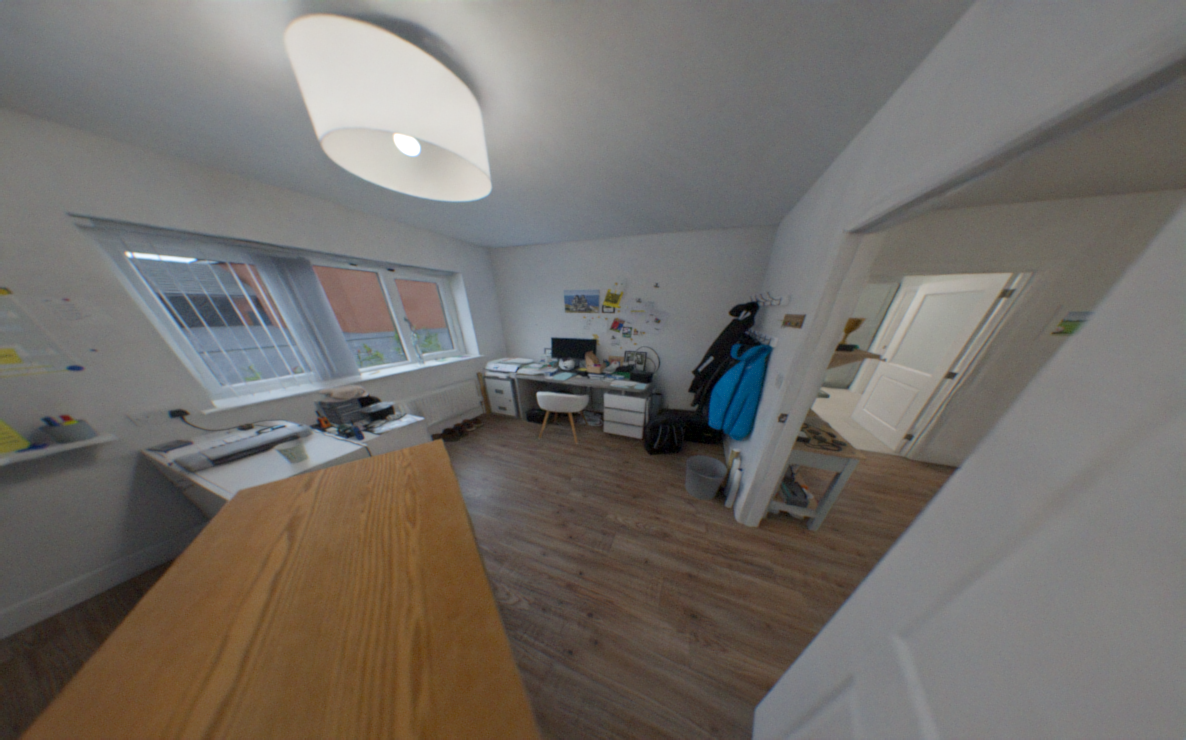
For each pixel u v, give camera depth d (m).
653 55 0.650
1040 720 0.207
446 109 0.642
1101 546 0.205
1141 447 0.207
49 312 0.958
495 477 1.927
